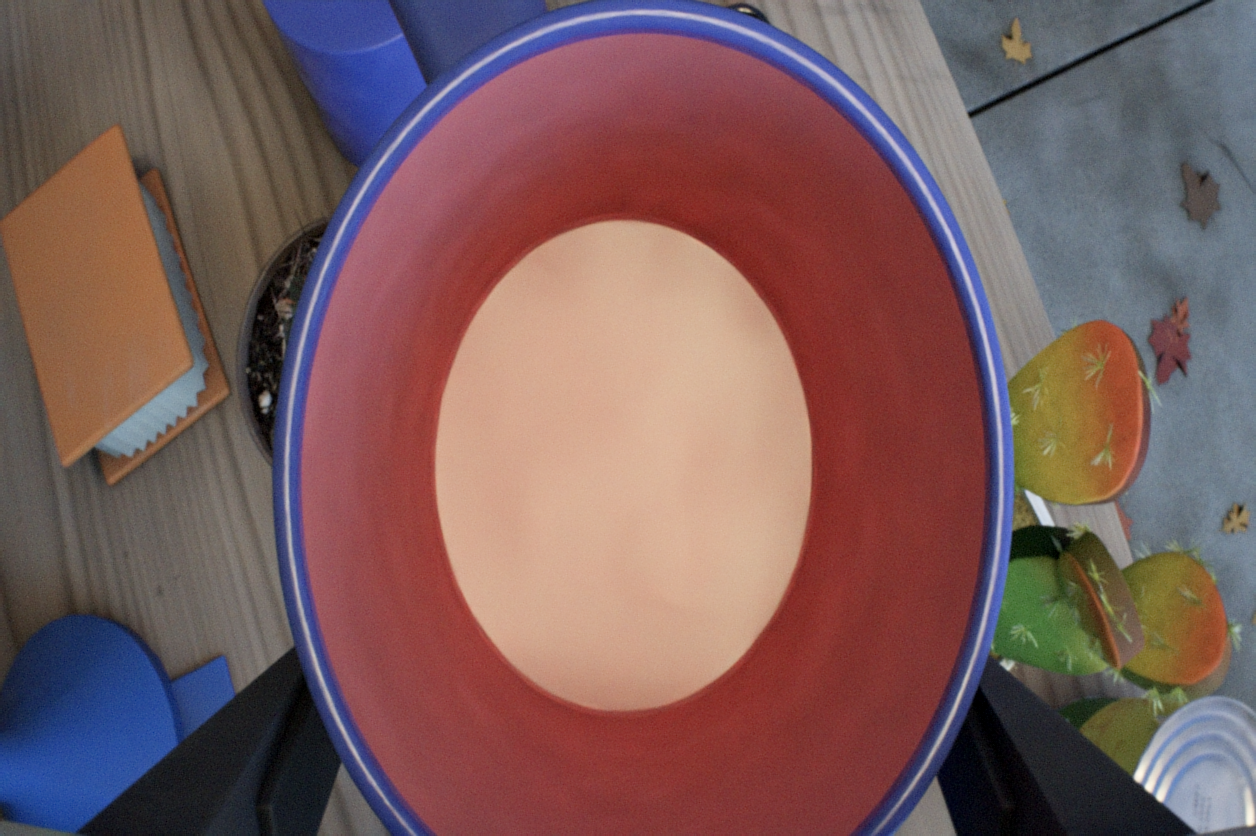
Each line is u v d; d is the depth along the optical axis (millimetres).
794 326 205
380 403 155
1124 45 1418
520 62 117
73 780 345
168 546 415
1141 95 1403
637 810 154
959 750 123
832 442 198
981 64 1402
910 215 121
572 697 209
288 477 112
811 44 460
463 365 210
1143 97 1403
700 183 178
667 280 212
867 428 171
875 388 162
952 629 121
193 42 456
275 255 386
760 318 213
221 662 405
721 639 211
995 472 116
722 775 161
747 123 140
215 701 402
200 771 103
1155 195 1376
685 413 212
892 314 144
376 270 130
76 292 384
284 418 112
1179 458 1311
